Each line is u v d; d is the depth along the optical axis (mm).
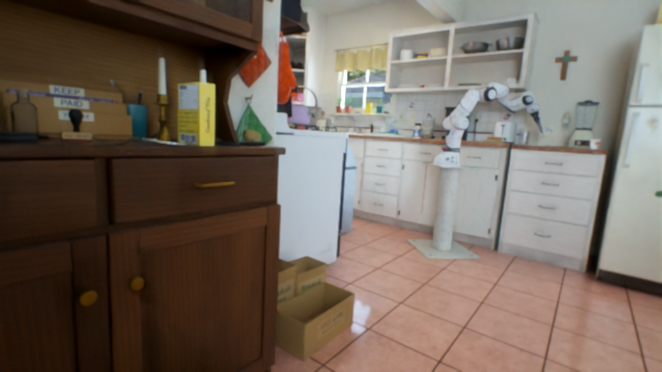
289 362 1327
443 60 3370
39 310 630
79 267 666
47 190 611
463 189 2969
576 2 2868
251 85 1445
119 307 736
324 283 1700
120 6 772
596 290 2193
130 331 762
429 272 2321
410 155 3249
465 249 2830
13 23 836
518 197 2714
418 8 3706
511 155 2740
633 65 2284
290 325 1356
